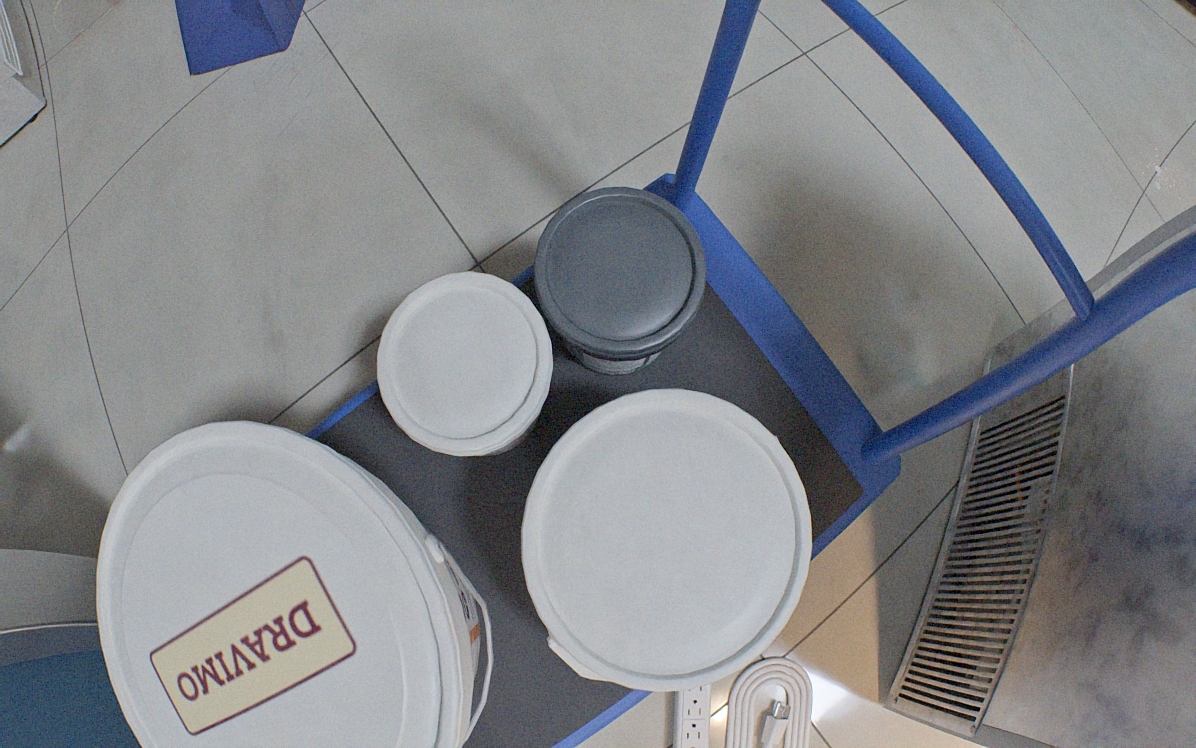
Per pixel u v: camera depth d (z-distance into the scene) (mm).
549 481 453
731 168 878
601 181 873
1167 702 265
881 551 748
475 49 935
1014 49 970
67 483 765
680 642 423
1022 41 978
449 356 519
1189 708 253
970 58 951
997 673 471
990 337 817
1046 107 934
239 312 831
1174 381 347
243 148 900
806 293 832
